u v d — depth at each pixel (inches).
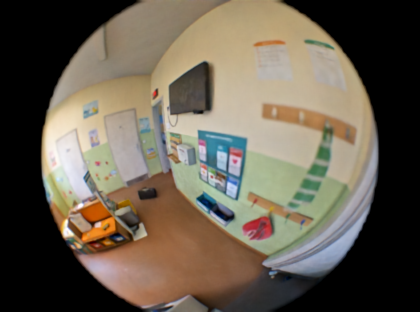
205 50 20.79
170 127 56.36
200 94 26.04
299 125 13.30
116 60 21.33
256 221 23.62
